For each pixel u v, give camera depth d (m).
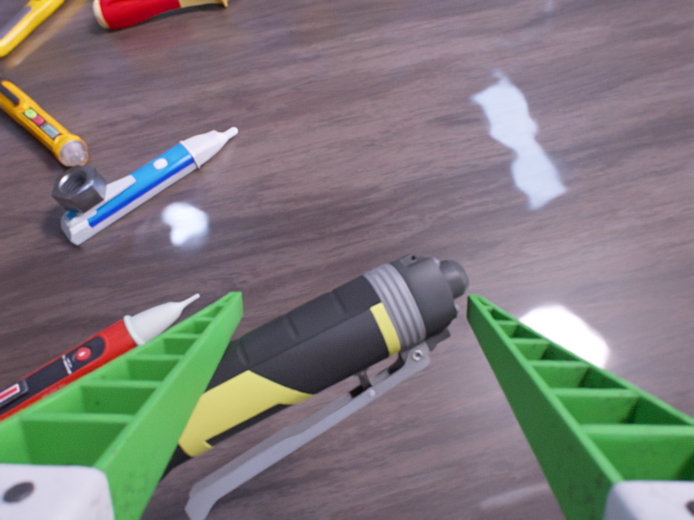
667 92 0.385
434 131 0.378
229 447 0.274
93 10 0.441
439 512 0.253
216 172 0.370
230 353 0.149
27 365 0.304
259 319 0.311
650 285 0.307
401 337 0.154
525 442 0.267
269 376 0.147
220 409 0.144
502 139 0.371
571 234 0.328
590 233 0.328
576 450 0.085
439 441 0.270
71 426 0.092
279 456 0.155
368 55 0.424
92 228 0.341
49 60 0.445
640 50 0.409
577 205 0.339
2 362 0.306
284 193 0.357
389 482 0.261
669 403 0.273
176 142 0.387
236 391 0.145
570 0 0.446
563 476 0.091
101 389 0.105
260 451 0.163
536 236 0.329
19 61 0.446
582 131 0.370
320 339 0.149
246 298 0.318
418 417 0.276
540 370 0.114
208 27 0.455
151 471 0.096
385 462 0.266
